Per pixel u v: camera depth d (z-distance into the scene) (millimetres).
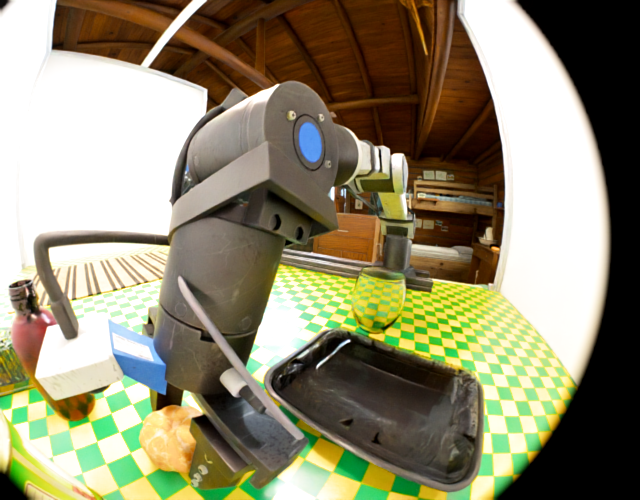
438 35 447
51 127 431
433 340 212
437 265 2318
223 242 74
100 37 856
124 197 780
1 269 238
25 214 415
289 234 78
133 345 70
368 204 362
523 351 97
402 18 814
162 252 800
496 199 1556
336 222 86
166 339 76
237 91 96
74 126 515
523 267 197
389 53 1344
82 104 510
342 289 447
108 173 697
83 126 549
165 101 834
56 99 404
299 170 69
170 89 834
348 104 2260
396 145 2961
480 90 713
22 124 308
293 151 71
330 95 2386
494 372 103
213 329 61
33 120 352
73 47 661
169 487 58
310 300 396
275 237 84
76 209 604
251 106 65
